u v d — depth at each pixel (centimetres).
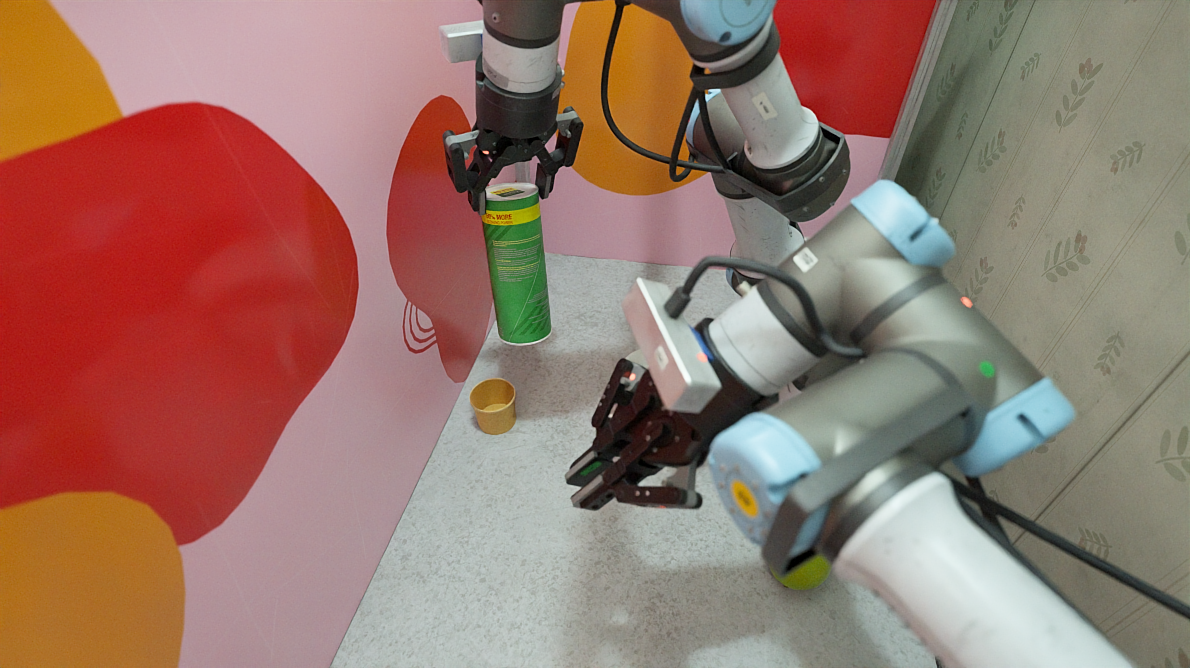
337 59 49.9
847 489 24.8
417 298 69.8
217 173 38.9
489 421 79.1
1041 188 71.6
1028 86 77.0
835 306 34.3
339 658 60.4
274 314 45.8
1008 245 77.6
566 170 100.9
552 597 64.7
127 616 36.1
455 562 67.8
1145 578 50.2
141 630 37.2
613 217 105.4
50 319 29.7
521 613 63.5
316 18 46.7
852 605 63.6
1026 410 28.5
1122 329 55.9
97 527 33.5
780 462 25.1
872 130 87.3
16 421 28.7
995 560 22.5
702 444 39.3
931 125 108.2
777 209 53.6
